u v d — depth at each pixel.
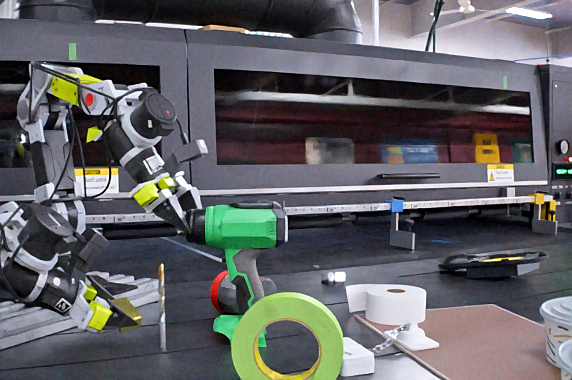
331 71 2.029
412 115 3.169
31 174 1.607
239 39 1.897
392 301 1.141
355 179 2.056
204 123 1.830
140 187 0.976
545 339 1.037
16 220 0.861
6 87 2.401
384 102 3.236
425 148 3.193
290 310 0.788
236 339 0.798
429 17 13.550
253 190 1.890
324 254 1.908
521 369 0.897
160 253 1.893
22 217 0.828
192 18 2.221
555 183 2.502
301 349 1.018
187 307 1.274
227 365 0.939
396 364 0.945
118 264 1.709
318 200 1.996
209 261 1.777
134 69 2.456
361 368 0.900
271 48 1.935
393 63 2.142
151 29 1.779
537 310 1.243
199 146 1.024
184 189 1.080
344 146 2.974
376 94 3.113
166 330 1.112
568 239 2.227
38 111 1.158
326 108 2.731
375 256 1.877
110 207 1.704
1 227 0.791
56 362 0.924
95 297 0.951
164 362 0.945
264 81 2.766
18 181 1.591
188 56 1.813
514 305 1.288
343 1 2.417
